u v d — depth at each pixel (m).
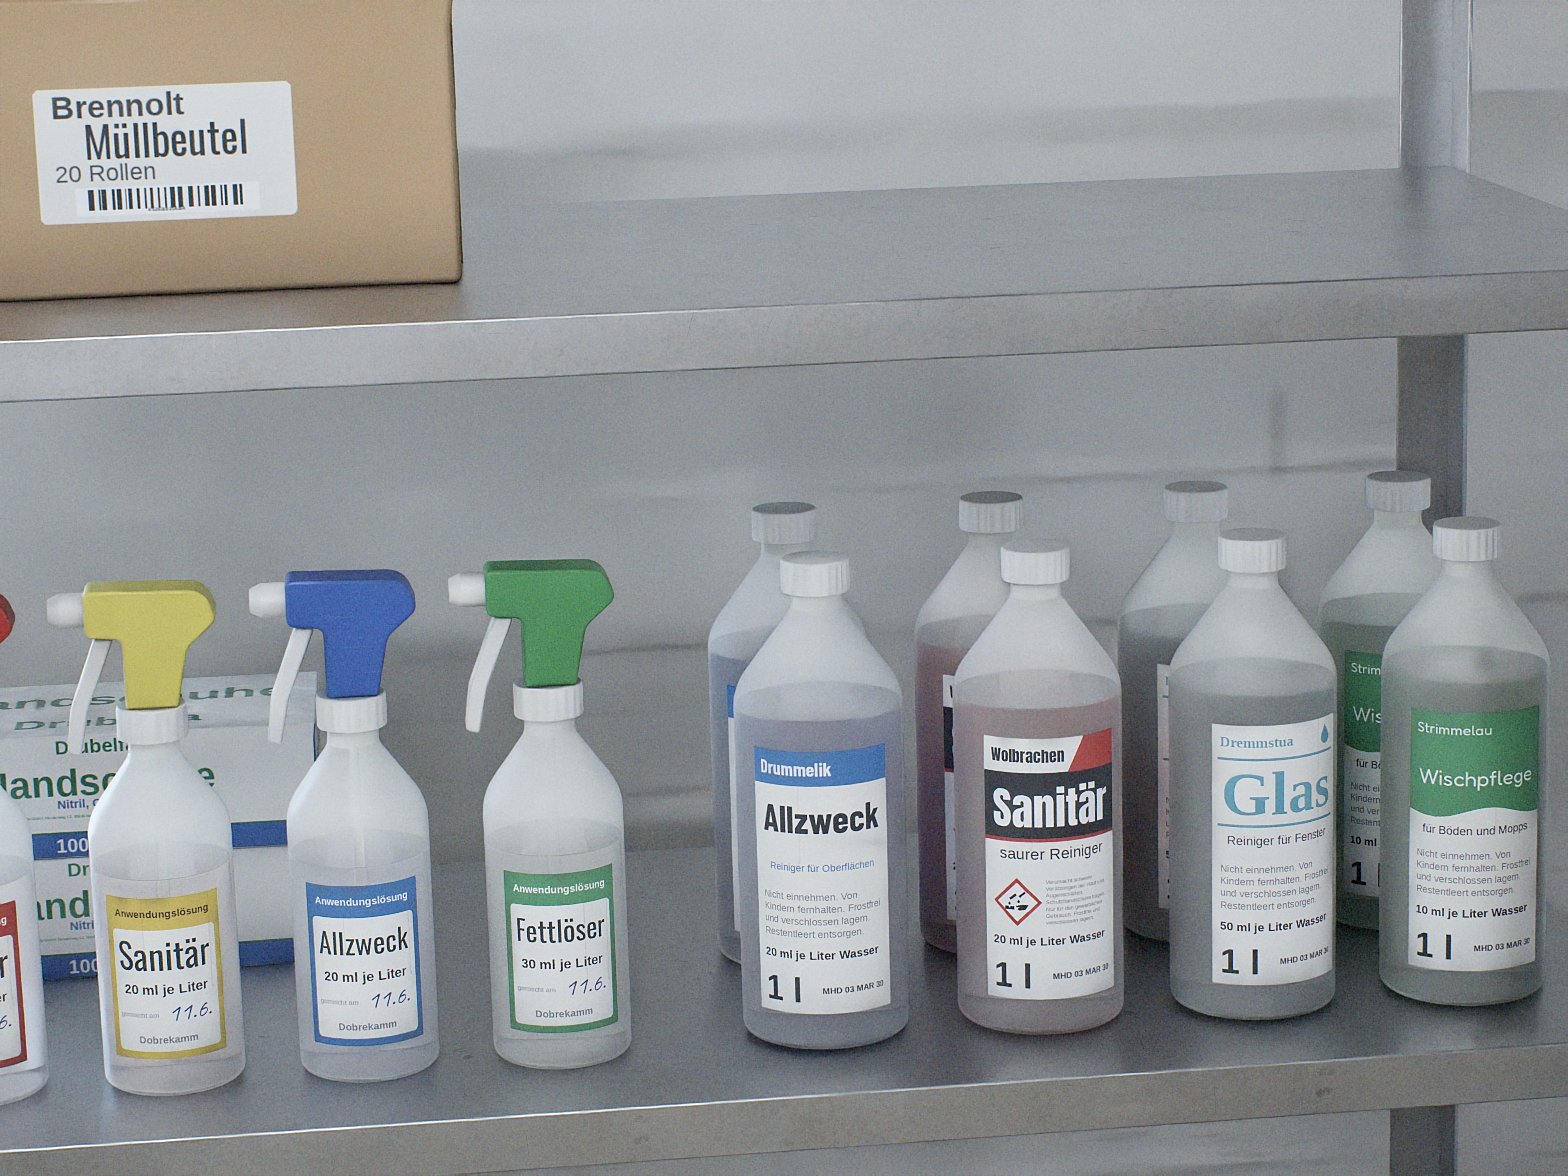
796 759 1.917
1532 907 1.990
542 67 2.460
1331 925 1.988
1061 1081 1.908
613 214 2.163
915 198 2.197
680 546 2.540
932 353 1.818
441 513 2.516
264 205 1.886
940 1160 2.659
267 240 1.890
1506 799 1.966
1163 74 2.510
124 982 1.901
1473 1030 1.959
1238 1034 1.963
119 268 1.885
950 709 2.066
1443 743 1.960
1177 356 2.553
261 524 2.503
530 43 2.456
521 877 1.913
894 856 1.949
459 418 2.503
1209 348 2.555
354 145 1.885
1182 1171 2.683
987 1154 2.663
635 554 2.538
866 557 2.558
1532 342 2.581
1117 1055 1.937
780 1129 1.895
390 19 1.874
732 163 2.488
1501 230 1.992
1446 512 2.332
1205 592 2.069
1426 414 2.317
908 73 2.490
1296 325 1.837
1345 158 2.537
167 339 1.773
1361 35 2.521
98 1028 2.021
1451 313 1.845
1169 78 2.511
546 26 2.454
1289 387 2.567
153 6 1.858
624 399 2.514
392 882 1.904
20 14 1.851
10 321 1.821
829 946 1.937
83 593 1.877
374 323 1.784
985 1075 1.913
